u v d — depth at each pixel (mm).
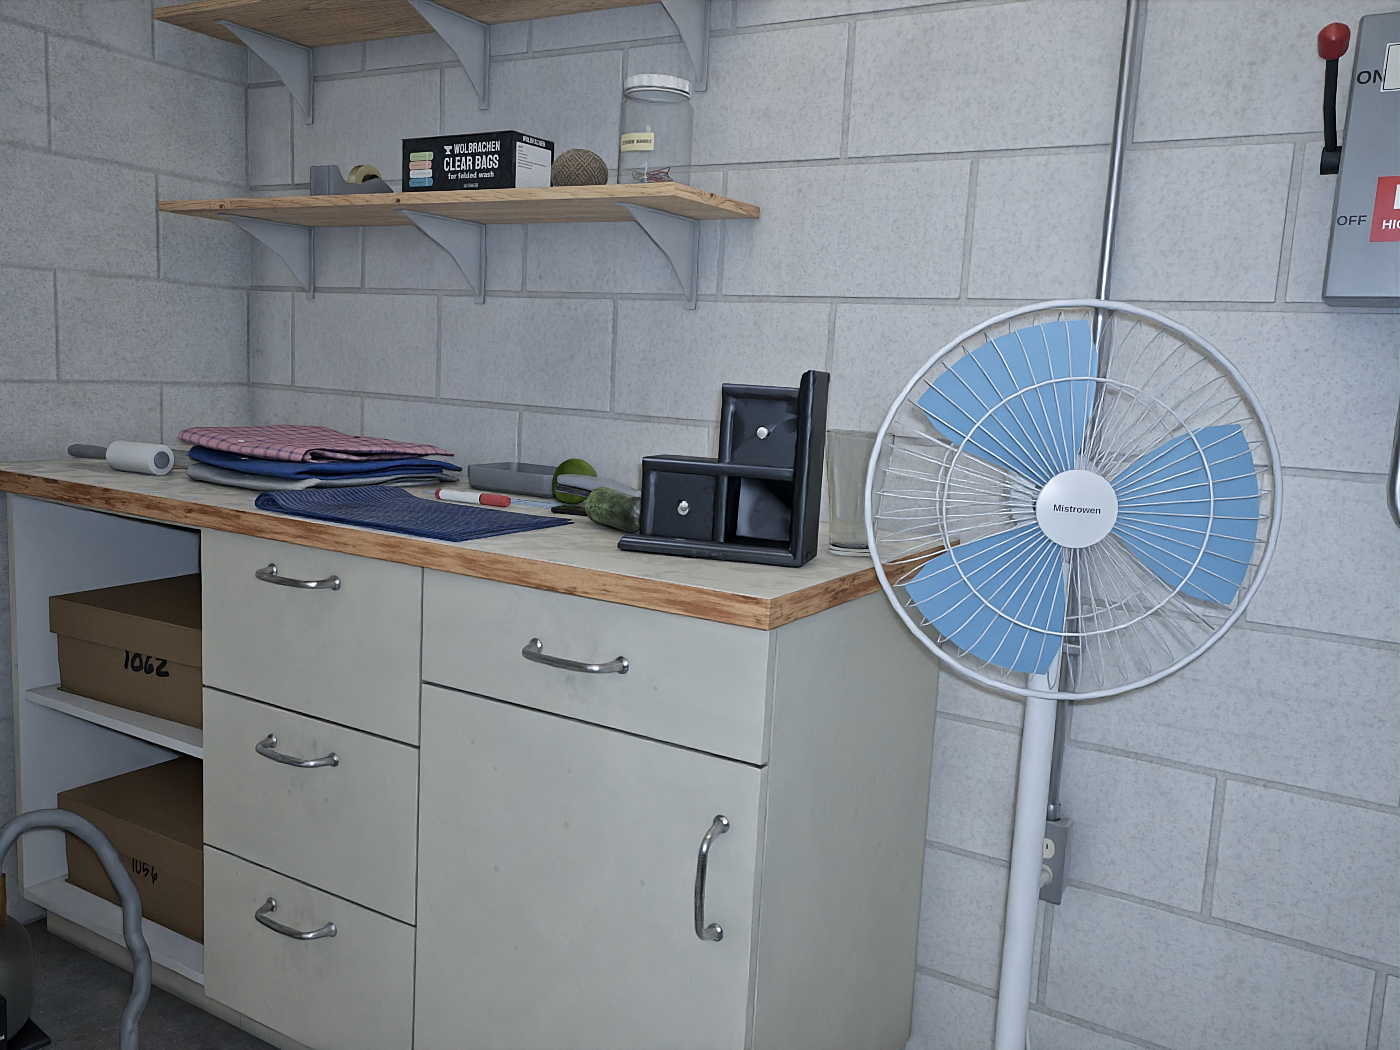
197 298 2360
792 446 1385
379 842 1596
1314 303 1444
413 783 1550
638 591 1284
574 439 2056
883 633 1524
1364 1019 1492
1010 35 1600
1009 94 1608
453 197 1818
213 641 1743
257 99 2395
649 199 1665
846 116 1737
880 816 1596
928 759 1743
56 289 2120
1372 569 1437
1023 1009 1316
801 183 1782
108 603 2037
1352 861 1480
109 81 2159
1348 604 1454
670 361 1936
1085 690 1632
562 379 2057
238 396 2468
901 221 1705
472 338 2157
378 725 1575
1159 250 1527
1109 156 1548
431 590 1499
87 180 2145
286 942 1721
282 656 1664
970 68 1632
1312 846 1502
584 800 1399
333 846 1646
